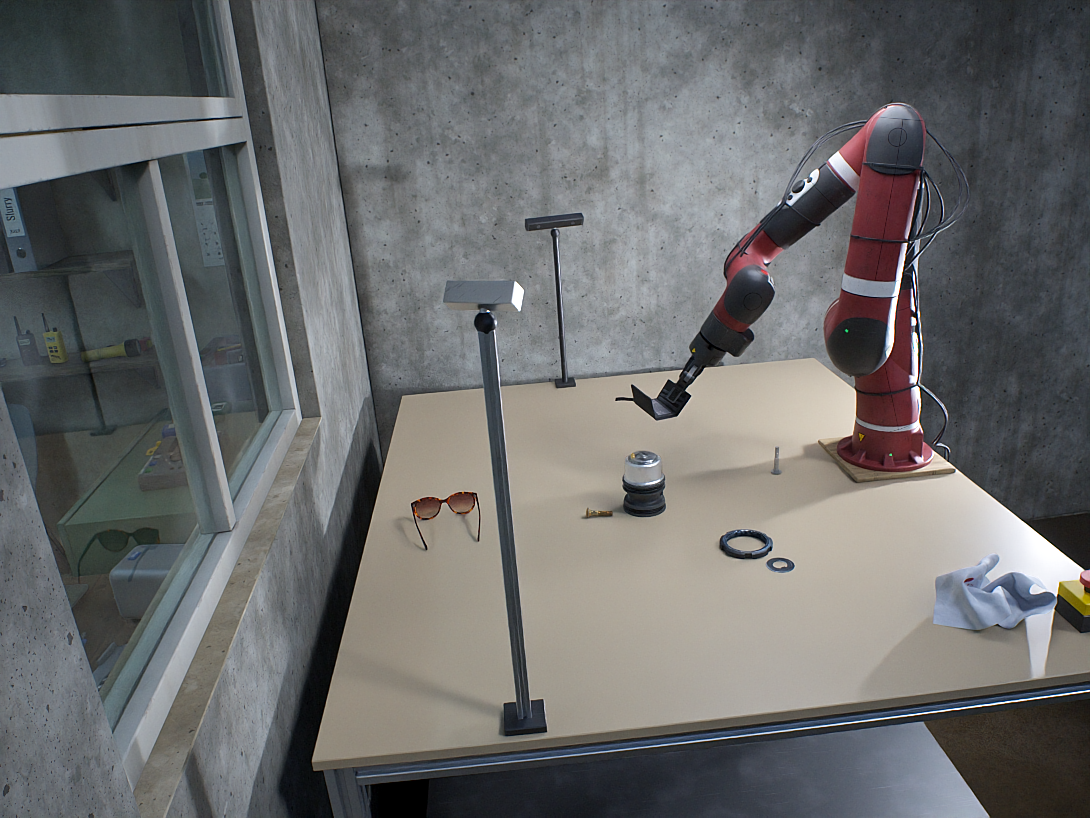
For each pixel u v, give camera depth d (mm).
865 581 1469
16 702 603
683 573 1541
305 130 2073
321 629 1672
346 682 1316
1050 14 2632
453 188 2644
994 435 3147
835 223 2804
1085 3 2630
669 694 1235
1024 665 1226
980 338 3003
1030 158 2791
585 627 1408
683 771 1915
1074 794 2037
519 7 2481
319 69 2395
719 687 1241
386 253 2693
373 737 1195
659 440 2127
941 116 2713
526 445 2161
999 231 2870
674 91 2608
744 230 2782
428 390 2866
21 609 625
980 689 1196
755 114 2656
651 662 1308
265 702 1234
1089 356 3073
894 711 1223
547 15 2496
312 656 1568
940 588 1386
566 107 2593
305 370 1879
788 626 1366
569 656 1338
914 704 1209
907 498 1740
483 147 2610
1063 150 2792
